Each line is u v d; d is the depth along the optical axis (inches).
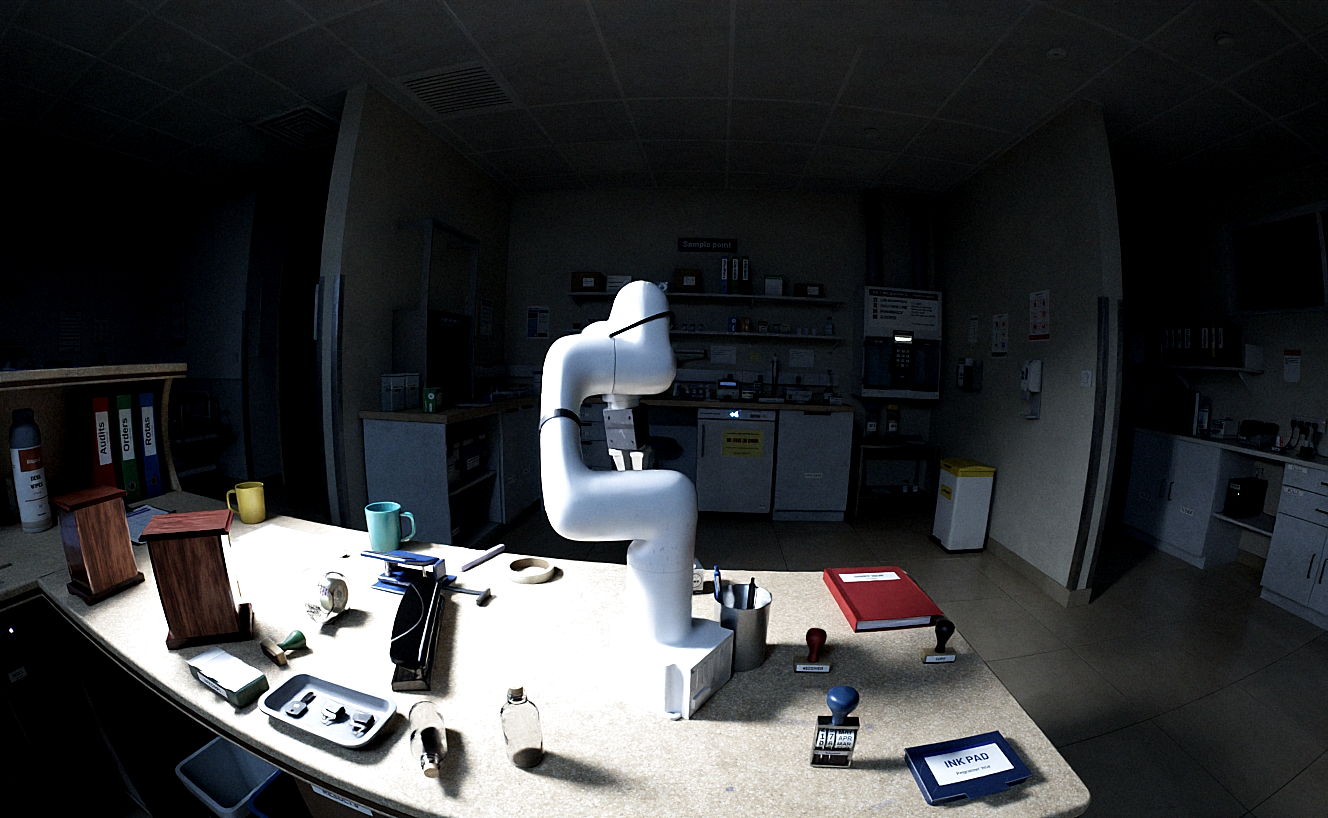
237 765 28.33
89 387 34.24
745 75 89.92
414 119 101.37
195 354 134.29
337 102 86.45
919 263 152.10
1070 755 42.20
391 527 36.65
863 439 157.22
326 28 59.49
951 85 82.03
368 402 97.50
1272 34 28.32
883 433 166.18
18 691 11.11
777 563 115.82
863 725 19.47
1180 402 99.82
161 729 24.58
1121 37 49.93
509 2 63.85
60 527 16.43
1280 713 30.12
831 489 145.56
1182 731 37.92
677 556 21.82
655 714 20.78
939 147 112.56
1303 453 56.24
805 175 145.56
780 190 161.54
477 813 13.53
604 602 32.24
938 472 155.18
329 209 83.95
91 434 30.00
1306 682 31.88
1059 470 90.05
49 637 18.53
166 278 133.37
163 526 17.84
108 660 21.12
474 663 23.50
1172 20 39.87
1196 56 44.44
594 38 76.96
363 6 56.69
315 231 162.23
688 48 80.77
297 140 99.76
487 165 138.51
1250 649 47.34
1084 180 76.99
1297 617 48.47
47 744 17.15
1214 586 73.42
